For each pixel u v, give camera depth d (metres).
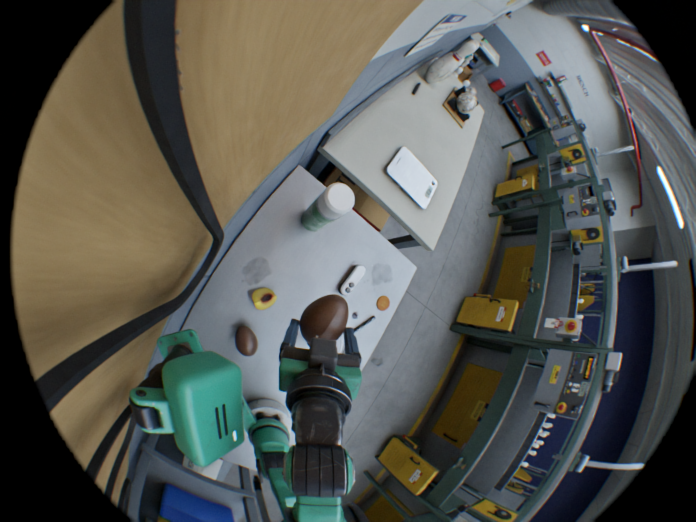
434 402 1.914
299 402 0.137
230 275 0.482
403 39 0.294
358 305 0.643
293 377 0.169
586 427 0.522
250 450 0.424
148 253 0.107
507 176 3.089
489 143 2.906
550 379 0.859
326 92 0.232
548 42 1.766
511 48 2.521
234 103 0.098
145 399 0.072
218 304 0.460
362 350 0.637
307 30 0.085
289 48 0.092
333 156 0.664
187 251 0.189
